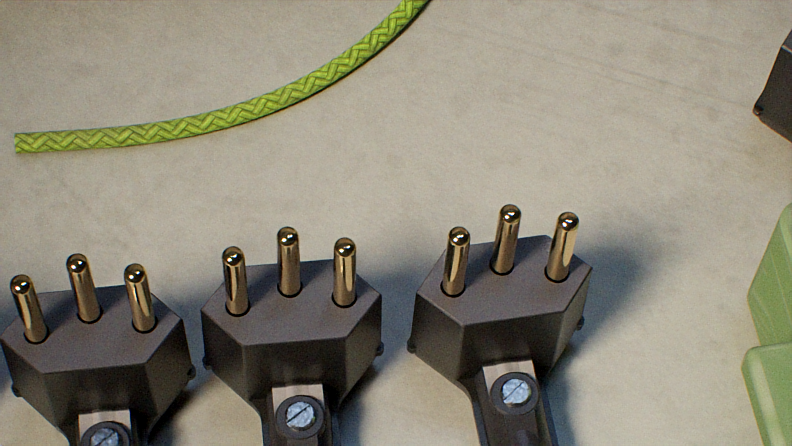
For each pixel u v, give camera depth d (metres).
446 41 0.428
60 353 0.356
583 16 0.432
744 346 0.395
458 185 0.411
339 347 0.362
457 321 0.361
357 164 0.413
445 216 0.408
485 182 0.412
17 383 0.373
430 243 0.404
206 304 0.361
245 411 0.386
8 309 0.396
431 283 0.364
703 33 0.430
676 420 0.387
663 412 0.388
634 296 0.400
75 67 0.423
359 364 0.376
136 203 0.408
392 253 0.403
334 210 0.408
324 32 0.428
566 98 0.422
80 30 0.427
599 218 0.408
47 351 0.356
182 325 0.362
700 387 0.390
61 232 0.404
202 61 0.424
